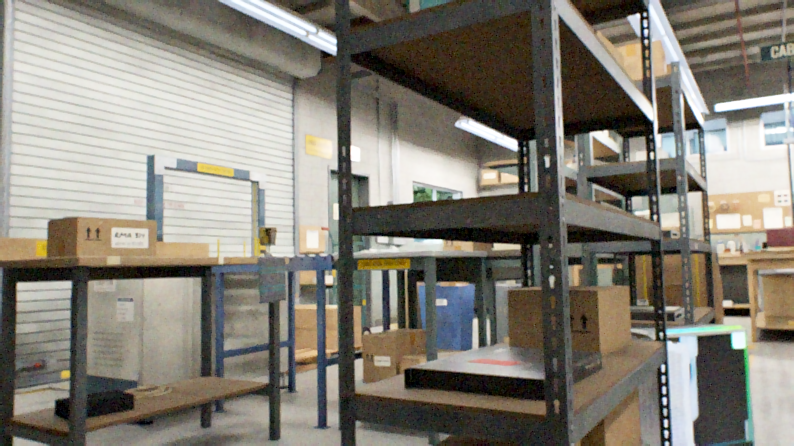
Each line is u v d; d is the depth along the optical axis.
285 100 6.832
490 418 1.181
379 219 1.342
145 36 5.320
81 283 2.081
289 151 6.842
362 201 8.318
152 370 3.200
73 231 2.229
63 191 4.627
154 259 2.285
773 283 6.741
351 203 1.382
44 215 4.496
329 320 5.107
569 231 2.330
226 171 4.073
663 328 2.142
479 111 2.114
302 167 7.127
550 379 1.119
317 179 7.351
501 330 5.673
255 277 3.868
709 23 7.425
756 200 9.004
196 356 3.443
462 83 1.808
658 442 2.468
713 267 4.334
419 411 1.265
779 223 8.830
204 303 3.131
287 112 6.867
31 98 4.463
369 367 3.062
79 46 4.799
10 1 4.148
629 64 3.155
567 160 10.223
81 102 4.788
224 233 5.964
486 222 1.206
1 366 2.311
